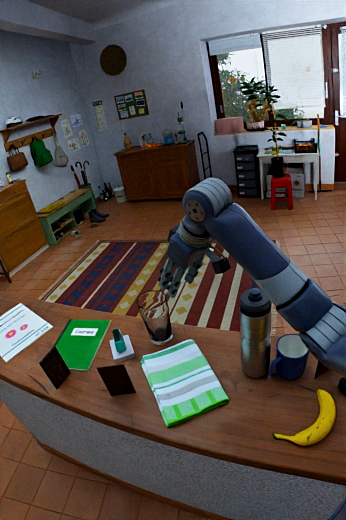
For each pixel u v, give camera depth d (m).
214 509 1.035
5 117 3.573
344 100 3.770
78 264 3.551
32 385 0.814
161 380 0.751
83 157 5.146
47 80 4.162
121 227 4.316
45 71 4.095
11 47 3.460
